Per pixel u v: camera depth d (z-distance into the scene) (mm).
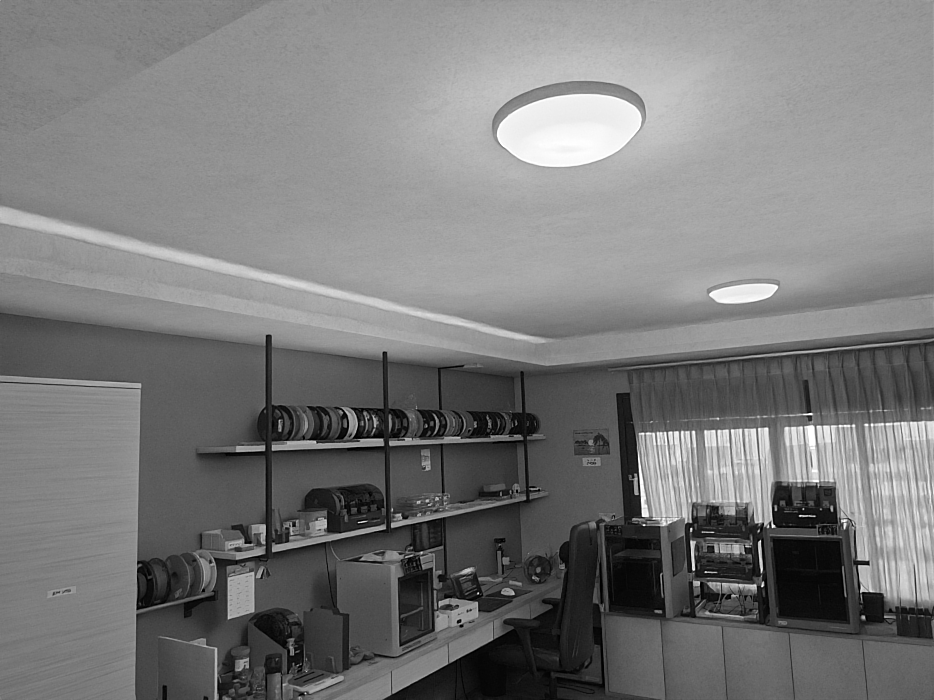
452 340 4092
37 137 1575
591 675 4994
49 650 2070
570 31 1247
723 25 1242
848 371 4637
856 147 1810
